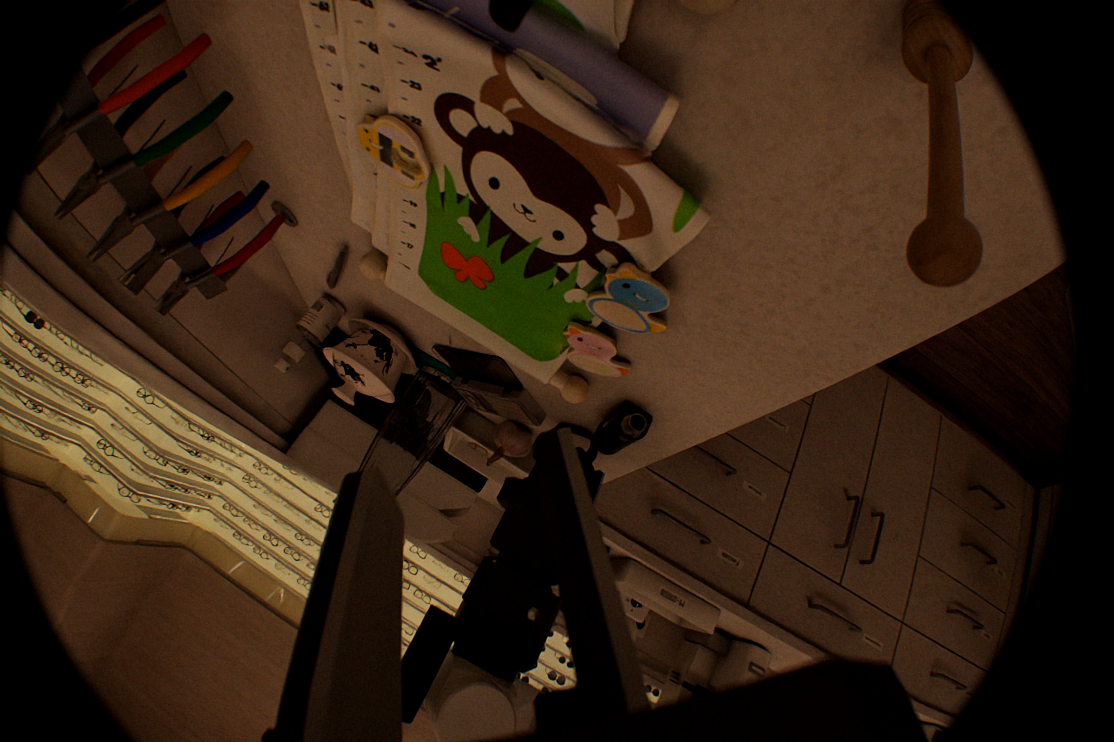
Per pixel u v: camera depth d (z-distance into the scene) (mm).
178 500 2867
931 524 1148
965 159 140
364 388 554
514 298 358
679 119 189
